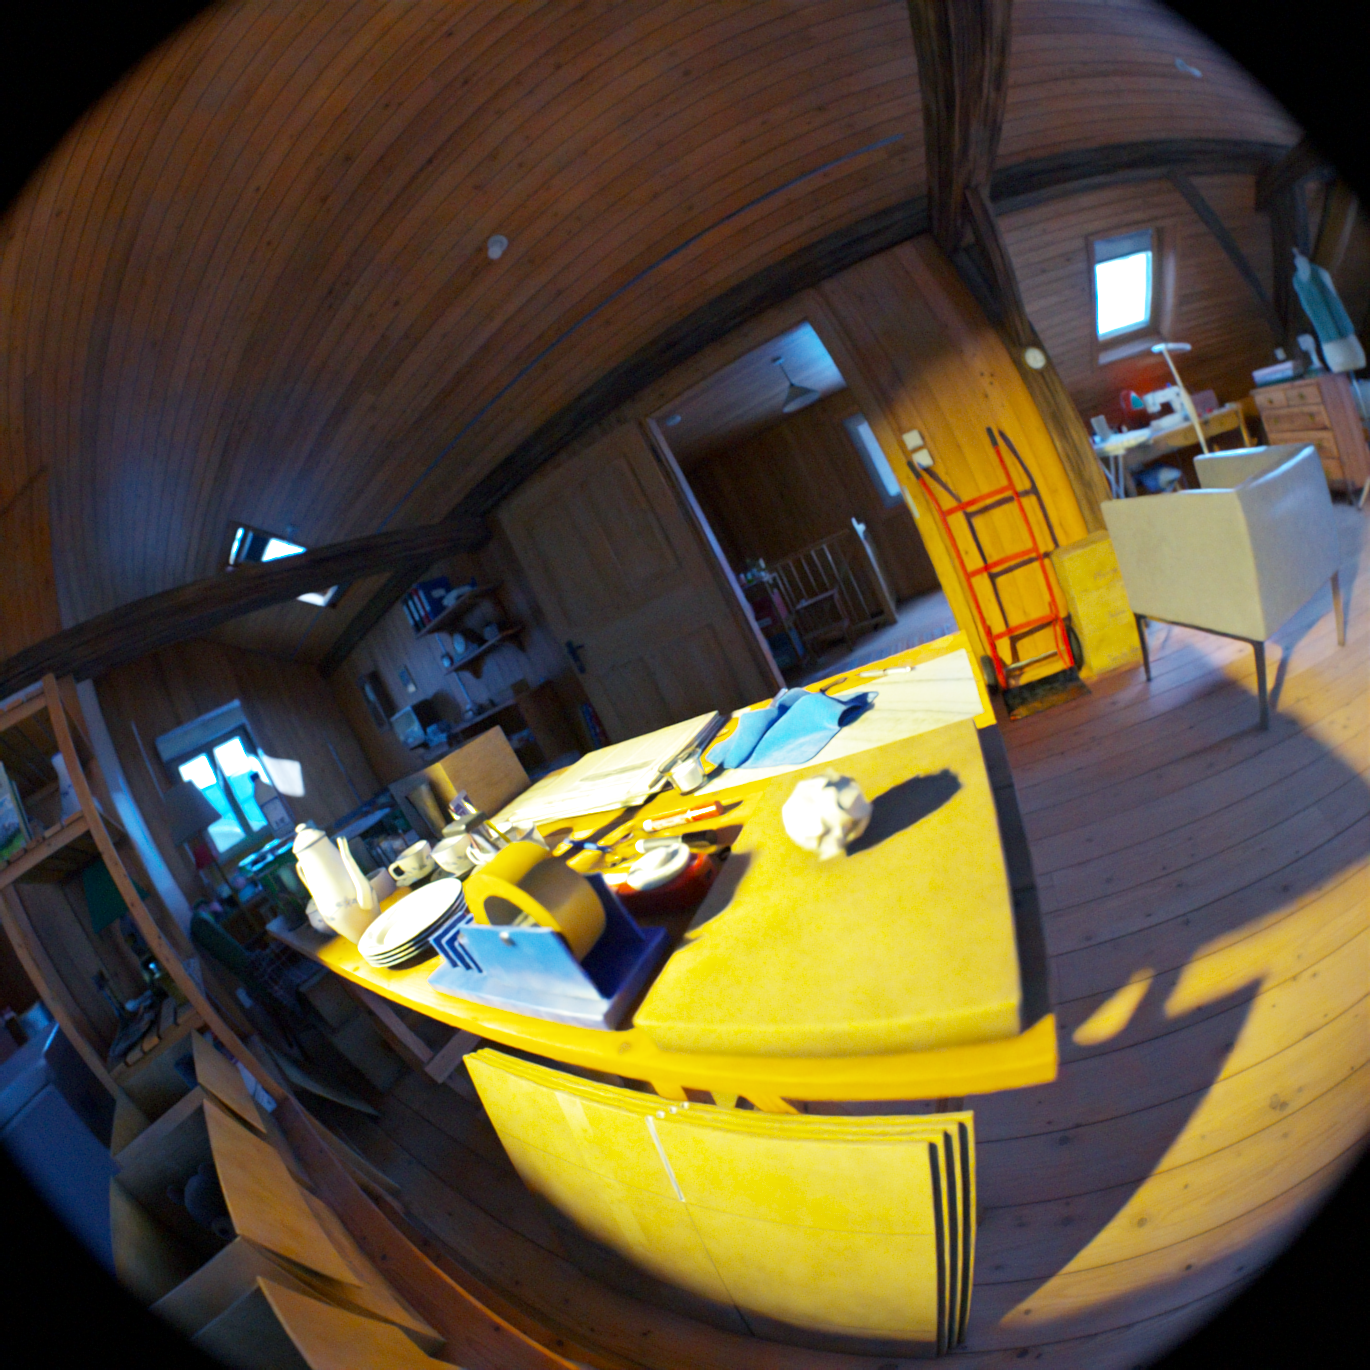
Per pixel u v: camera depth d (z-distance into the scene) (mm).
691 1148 390
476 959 425
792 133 1235
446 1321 191
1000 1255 299
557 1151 508
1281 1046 239
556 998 366
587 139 1200
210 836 3294
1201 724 1070
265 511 2638
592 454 2607
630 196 1636
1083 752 1388
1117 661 1683
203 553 2698
